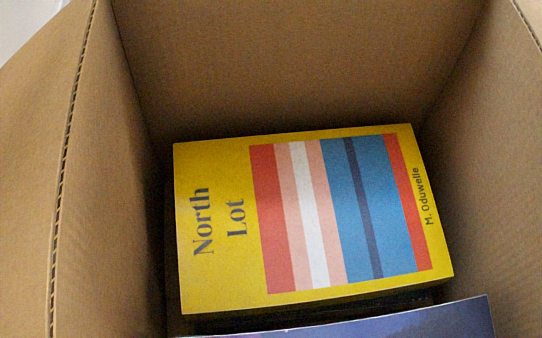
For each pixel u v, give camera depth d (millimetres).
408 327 300
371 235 398
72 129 231
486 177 369
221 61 386
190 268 379
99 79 286
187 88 413
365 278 378
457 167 426
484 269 373
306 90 431
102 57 294
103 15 295
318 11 343
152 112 439
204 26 348
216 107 443
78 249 225
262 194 415
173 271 498
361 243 394
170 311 479
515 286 319
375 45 382
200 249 388
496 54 334
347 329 300
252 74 405
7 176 254
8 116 291
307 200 414
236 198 413
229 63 389
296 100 444
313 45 378
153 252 443
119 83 343
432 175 489
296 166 430
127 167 359
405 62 404
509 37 310
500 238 346
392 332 298
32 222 214
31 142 248
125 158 354
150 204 450
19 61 323
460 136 415
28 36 495
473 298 310
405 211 410
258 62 391
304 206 411
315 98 444
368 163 434
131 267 342
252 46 373
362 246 393
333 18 351
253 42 369
